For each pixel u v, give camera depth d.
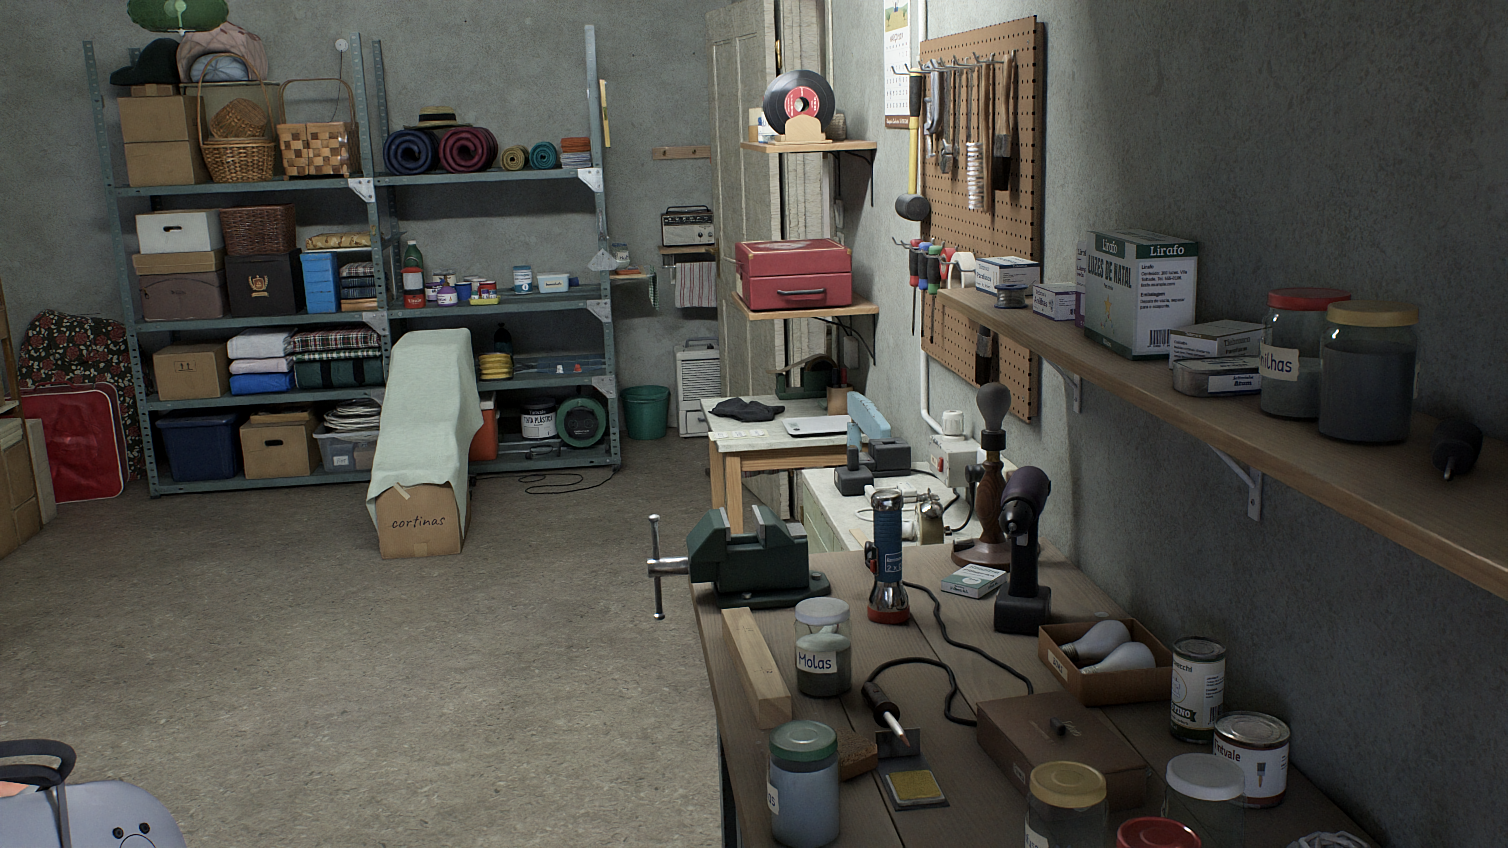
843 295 3.442
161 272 5.713
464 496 5.176
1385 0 1.196
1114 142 1.835
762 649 1.705
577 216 6.565
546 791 3.194
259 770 3.354
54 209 6.272
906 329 3.162
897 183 3.159
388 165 5.717
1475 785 1.139
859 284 3.698
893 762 1.474
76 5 6.078
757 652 1.696
